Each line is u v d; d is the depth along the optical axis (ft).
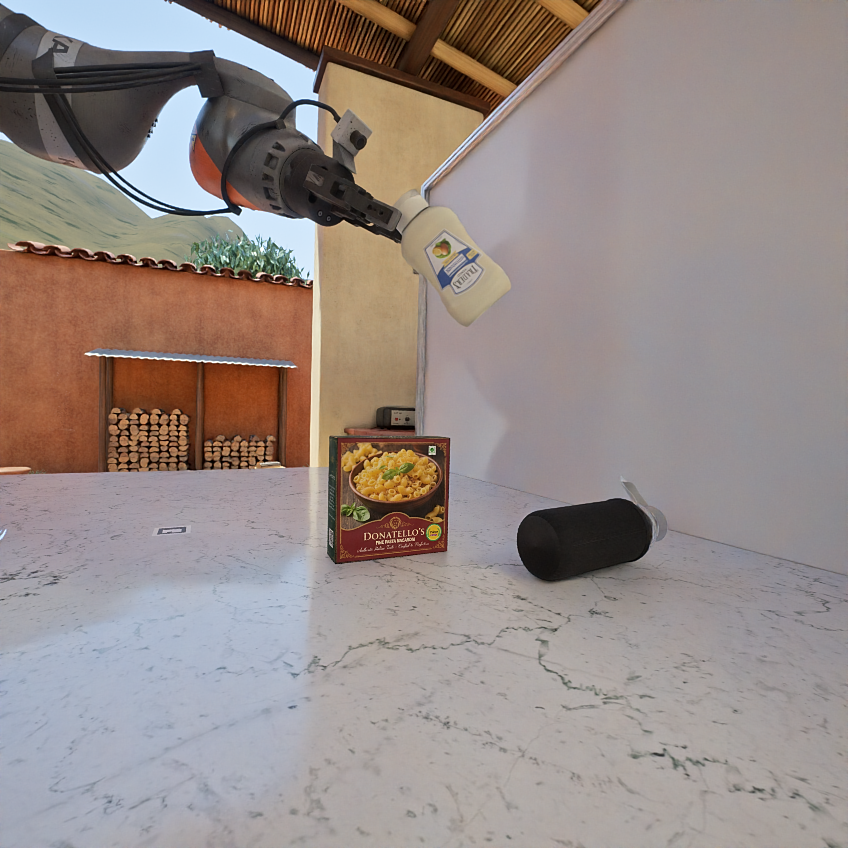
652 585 1.390
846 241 1.510
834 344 1.542
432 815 0.567
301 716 0.750
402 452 1.597
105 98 1.589
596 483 2.512
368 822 0.555
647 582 1.416
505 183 3.312
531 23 8.307
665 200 2.136
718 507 1.902
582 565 1.372
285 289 20.497
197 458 17.955
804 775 0.638
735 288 1.846
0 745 0.652
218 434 19.593
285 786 0.605
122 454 16.986
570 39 2.636
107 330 17.769
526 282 3.085
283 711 0.761
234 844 0.518
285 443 19.351
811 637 1.062
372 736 0.708
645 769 0.650
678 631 1.087
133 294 18.083
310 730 0.717
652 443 2.195
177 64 1.612
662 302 2.151
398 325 9.292
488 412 3.491
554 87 2.838
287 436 20.792
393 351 9.270
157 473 3.465
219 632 1.026
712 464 1.928
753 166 1.779
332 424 8.814
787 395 1.673
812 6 1.585
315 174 1.519
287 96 1.834
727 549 1.798
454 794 0.601
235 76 1.702
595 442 2.522
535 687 0.850
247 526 1.973
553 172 2.846
